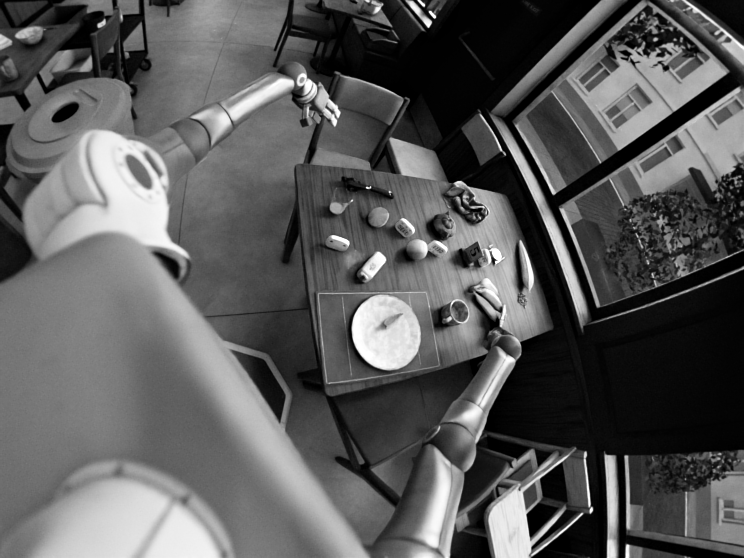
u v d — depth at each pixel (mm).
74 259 80
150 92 1490
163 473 72
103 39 653
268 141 1795
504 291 1137
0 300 55
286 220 1646
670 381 724
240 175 1612
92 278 83
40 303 66
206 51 1863
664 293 864
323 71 2349
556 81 1225
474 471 765
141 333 87
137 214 144
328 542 87
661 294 877
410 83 2353
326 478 1210
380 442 972
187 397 88
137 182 156
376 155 1465
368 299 822
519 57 1249
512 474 1052
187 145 376
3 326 53
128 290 90
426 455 373
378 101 1200
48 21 657
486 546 1351
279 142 1832
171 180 233
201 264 1334
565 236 1338
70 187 109
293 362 1376
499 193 1414
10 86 423
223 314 1304
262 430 101
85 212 113
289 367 1357
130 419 74
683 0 428
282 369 1338
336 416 990
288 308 1467
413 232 960
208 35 1951
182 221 1356
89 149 116
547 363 1311
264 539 77
